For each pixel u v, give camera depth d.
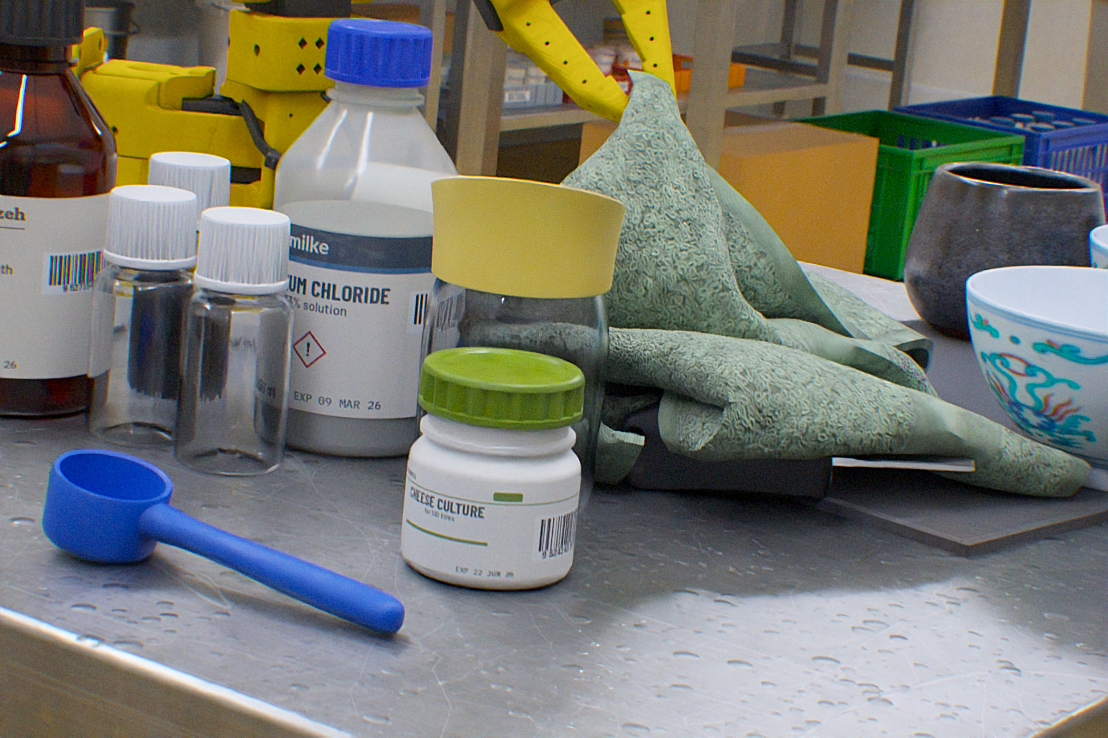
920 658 0.808
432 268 0.902
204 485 0.908
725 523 0.923
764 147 4.400
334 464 0.946
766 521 0.930
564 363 0.848
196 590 0.805
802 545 0.907
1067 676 0.805
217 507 0.886
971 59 7.933
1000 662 0.811
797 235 4.464
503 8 1.011
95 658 0.753
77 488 0.811
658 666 0.780
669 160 0.970
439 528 0.828
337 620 0.792
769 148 4.395
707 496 0.952
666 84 0.991
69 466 0.833
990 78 7.907
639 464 0.948
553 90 6.421
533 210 0.871
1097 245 1.115
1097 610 0.869
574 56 1.009
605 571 0.860
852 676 0.787
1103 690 0.796
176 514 0.814
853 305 1.096
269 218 0.914
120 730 0.751
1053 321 0.955
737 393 0.908
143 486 0.840
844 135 4.609
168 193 0.940
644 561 0.873
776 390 0.913
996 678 0.797
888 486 0.971
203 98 1.175
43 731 0.768
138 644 0.757
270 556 0.797
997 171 1.251
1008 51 5.665
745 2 8.194
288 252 0.918
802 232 4.474
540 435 0.826
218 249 0.906
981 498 0.968
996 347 0.980
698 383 0.919
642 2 1.010
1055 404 0.968
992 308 0.976
